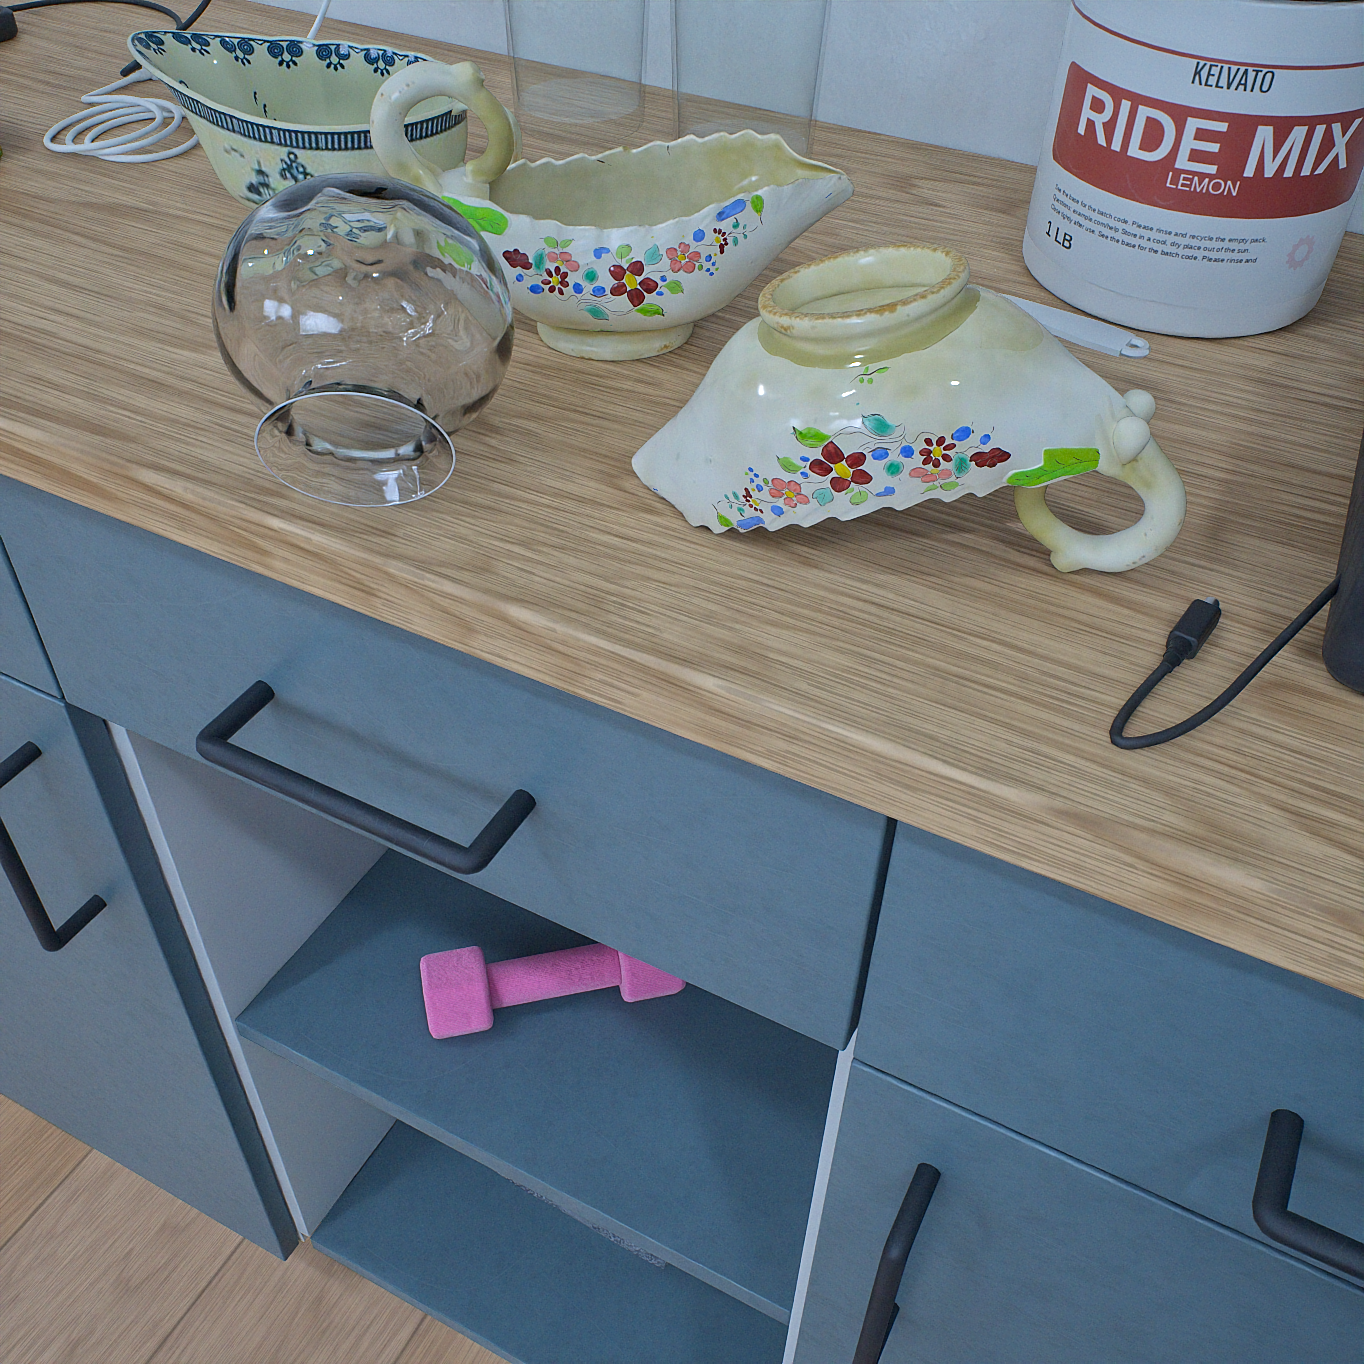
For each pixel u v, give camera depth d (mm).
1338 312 607
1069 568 458
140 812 746
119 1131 1080
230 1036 890
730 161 567
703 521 469
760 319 445
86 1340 1133
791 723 413
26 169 691
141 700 623
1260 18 497
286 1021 875
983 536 478
